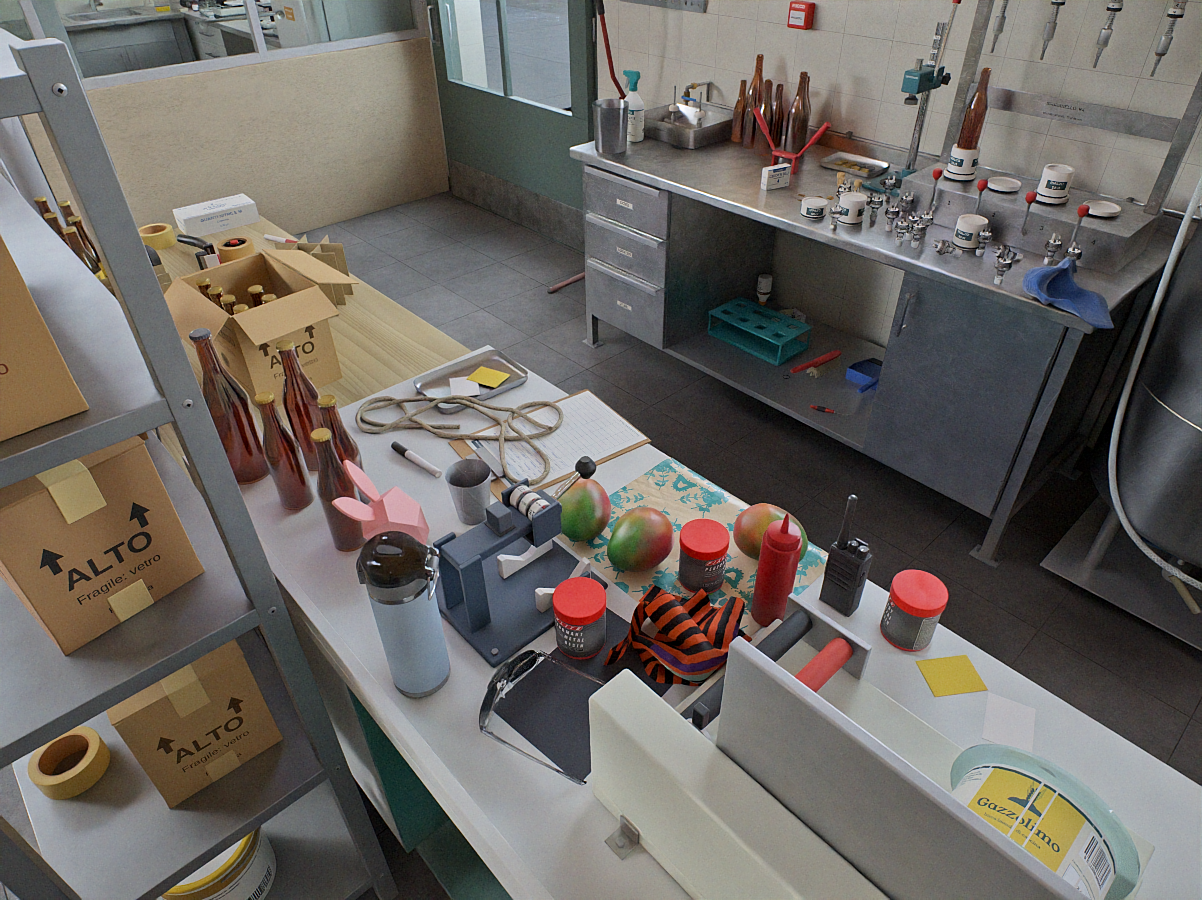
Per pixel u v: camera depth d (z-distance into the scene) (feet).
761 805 2.416
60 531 3.154
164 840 4.097
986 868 1.850
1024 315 6.714
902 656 3.651
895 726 3.248
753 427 10.105
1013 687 3.509
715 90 10.974
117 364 3.062
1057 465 8.508
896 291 10.196
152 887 3.910
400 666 3.331
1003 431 7.319
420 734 3.350
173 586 3.663
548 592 3.792
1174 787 3.125
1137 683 6.942
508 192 15.445
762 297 11.246
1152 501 6.675
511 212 15.661
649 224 9.688
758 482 9.220
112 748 4.525
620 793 2.887
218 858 4.712
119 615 3.497
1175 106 7.224
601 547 4.242
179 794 4.230
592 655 3.647
